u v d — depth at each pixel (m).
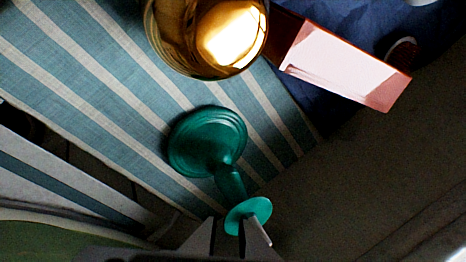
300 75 0.260
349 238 0.400
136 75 0.290
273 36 0.264
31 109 0.271
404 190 0.399
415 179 0.400
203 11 0.183
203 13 0.184
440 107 0.439
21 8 0.229
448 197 0.360
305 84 0.374
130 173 0.352
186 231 0.548
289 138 0.422
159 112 0.321
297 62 0.252
